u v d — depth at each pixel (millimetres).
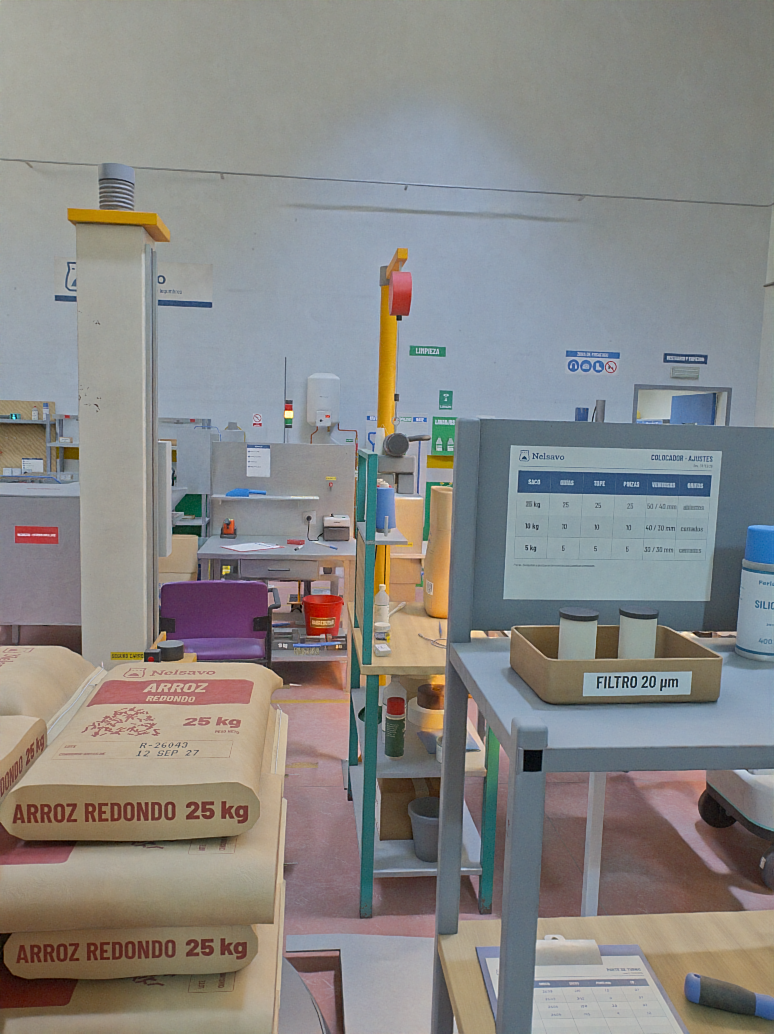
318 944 2304
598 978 1004
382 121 8108
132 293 2635
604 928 1113
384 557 3440
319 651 4735
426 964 2264
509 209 8339
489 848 2556
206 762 1401
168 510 2976
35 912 1268
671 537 1077
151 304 2708
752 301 8716
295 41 7935
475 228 8328
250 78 7935
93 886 1282
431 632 2837
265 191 8077
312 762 3701
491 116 8208
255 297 8191
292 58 7951
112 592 2745
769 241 8650
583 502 1059
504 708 802
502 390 8560
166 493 2940
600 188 8407
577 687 812
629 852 2992
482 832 2567
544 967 1022
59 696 1900
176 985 1381
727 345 8748
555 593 1070
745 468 1076
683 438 1062
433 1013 1111
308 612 5010
